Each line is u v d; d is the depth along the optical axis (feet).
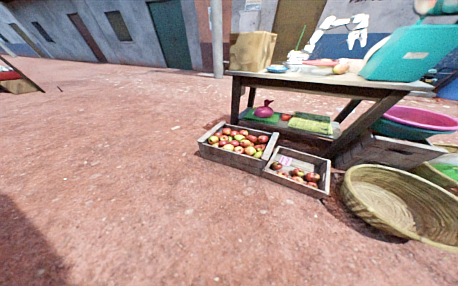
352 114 5.798
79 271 1.753
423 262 1.842
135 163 3.358
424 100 7.325
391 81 1.987
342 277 1.715
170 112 5.902
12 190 2.720
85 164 3.327
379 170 2.619
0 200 2.542
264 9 9.064
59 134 4.416
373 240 2.042
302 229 2.160
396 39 1.682
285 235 2.092
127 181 2.906
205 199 2.576
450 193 2.086
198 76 12.683
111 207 2.438
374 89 2.093
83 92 8.286
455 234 1.821
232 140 3.088
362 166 2.562
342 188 2.490
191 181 2.917
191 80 11.284
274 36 2.596
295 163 3.328
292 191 2.716
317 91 2.449
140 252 1.913
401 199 2.511
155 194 2.662
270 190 2.738
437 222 2.056
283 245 1.989
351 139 2.781
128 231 2.130
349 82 2.049
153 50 15.864
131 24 14.610
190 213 2.352
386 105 2.134
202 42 12.379
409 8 6.805
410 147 2.204
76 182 2.884
